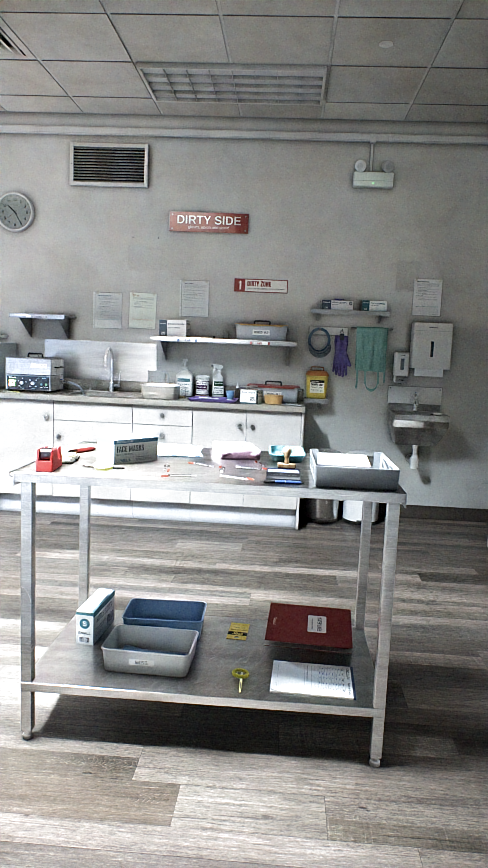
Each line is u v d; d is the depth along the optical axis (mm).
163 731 2275
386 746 2244
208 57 4080
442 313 5209
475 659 2920
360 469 2009
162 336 5058
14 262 5373
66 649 2412
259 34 3753
